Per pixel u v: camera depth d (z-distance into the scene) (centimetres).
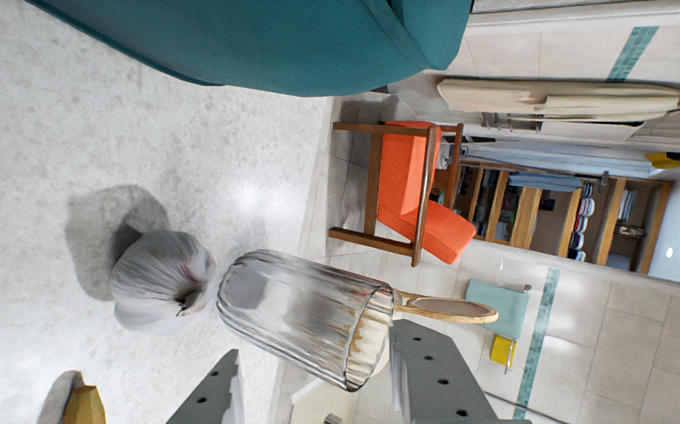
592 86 177.6
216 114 20.2
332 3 8.6
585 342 243.7
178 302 15.4
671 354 222.7
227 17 9.6
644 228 403.7
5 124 12.4
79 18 12.7
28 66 12.6
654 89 164.7
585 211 412.6
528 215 435.4
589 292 243.3
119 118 15.6
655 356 226.3
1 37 11.9
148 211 17.8
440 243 187.9
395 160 187.5
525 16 138.2
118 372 18.1
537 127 238.5
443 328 288.9
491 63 180.6
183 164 19.0
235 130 21.6
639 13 122.1
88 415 15.6
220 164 21.2
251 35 10.2
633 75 165.9
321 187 195.4
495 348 263.4
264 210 25.5
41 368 15.0
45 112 13.3
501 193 450.3
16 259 13.5
